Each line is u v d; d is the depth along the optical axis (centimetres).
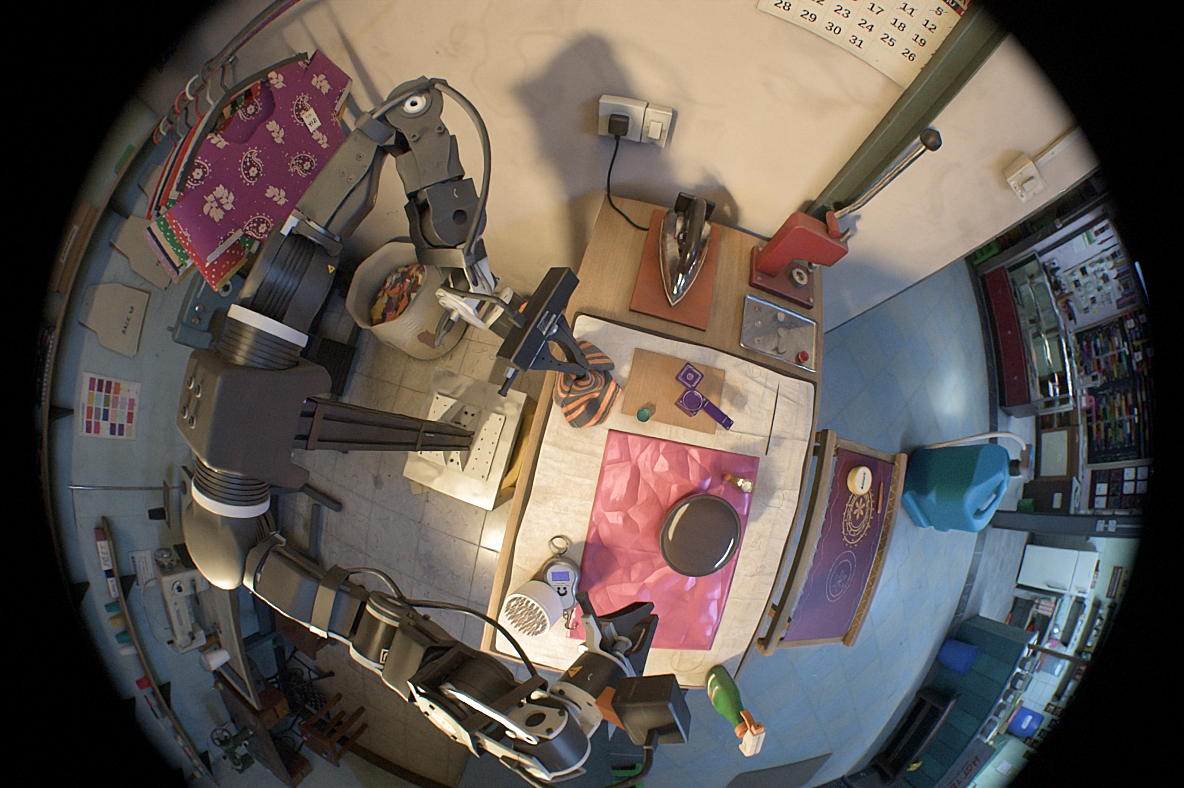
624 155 54.9
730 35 22.4
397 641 21.3
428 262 30.6
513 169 64.4
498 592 53.4
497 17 23.8
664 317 60.0
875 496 65.6
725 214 64.2
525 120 48.6
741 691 118.8
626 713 16.4
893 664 116.0
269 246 16.9
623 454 55.8
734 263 63.5
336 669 113.4
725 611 51.8
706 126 42.1
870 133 27.4
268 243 16.7
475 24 24.8
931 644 116.0
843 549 63.7
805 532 64.2
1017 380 121.5
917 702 104.9
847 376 143.8
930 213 33.7
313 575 22.3
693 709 117.4
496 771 68.0
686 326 61.1
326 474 131.9
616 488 55.0
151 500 40.0
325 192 18.8
